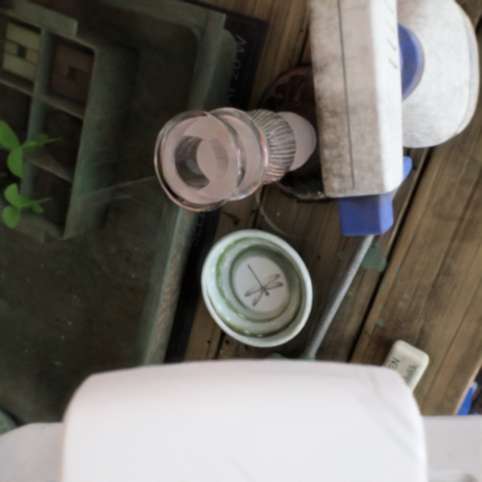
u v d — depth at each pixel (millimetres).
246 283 469
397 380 103
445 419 219
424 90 260
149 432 96
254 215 461
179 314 515
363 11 178
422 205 402
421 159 395
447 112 288
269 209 454
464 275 401
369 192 190
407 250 414
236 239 451
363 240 413
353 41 181
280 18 412
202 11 368
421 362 415
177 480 95
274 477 94
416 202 403
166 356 534
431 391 434
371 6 177
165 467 95
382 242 421
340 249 437
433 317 419
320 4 183
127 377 106
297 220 446
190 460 95
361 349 450
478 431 210
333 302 436
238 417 96
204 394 98
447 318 414
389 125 185
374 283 432
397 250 418
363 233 196
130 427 96
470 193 386
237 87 436
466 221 392
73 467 96
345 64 184
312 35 187
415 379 421
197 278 496
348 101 186
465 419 218
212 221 475
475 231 391
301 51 414
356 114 185
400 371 423
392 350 423
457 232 396
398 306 428
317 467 94
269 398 97
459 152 383
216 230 480
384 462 94
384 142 184
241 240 453
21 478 192
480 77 366
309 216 441
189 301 506
